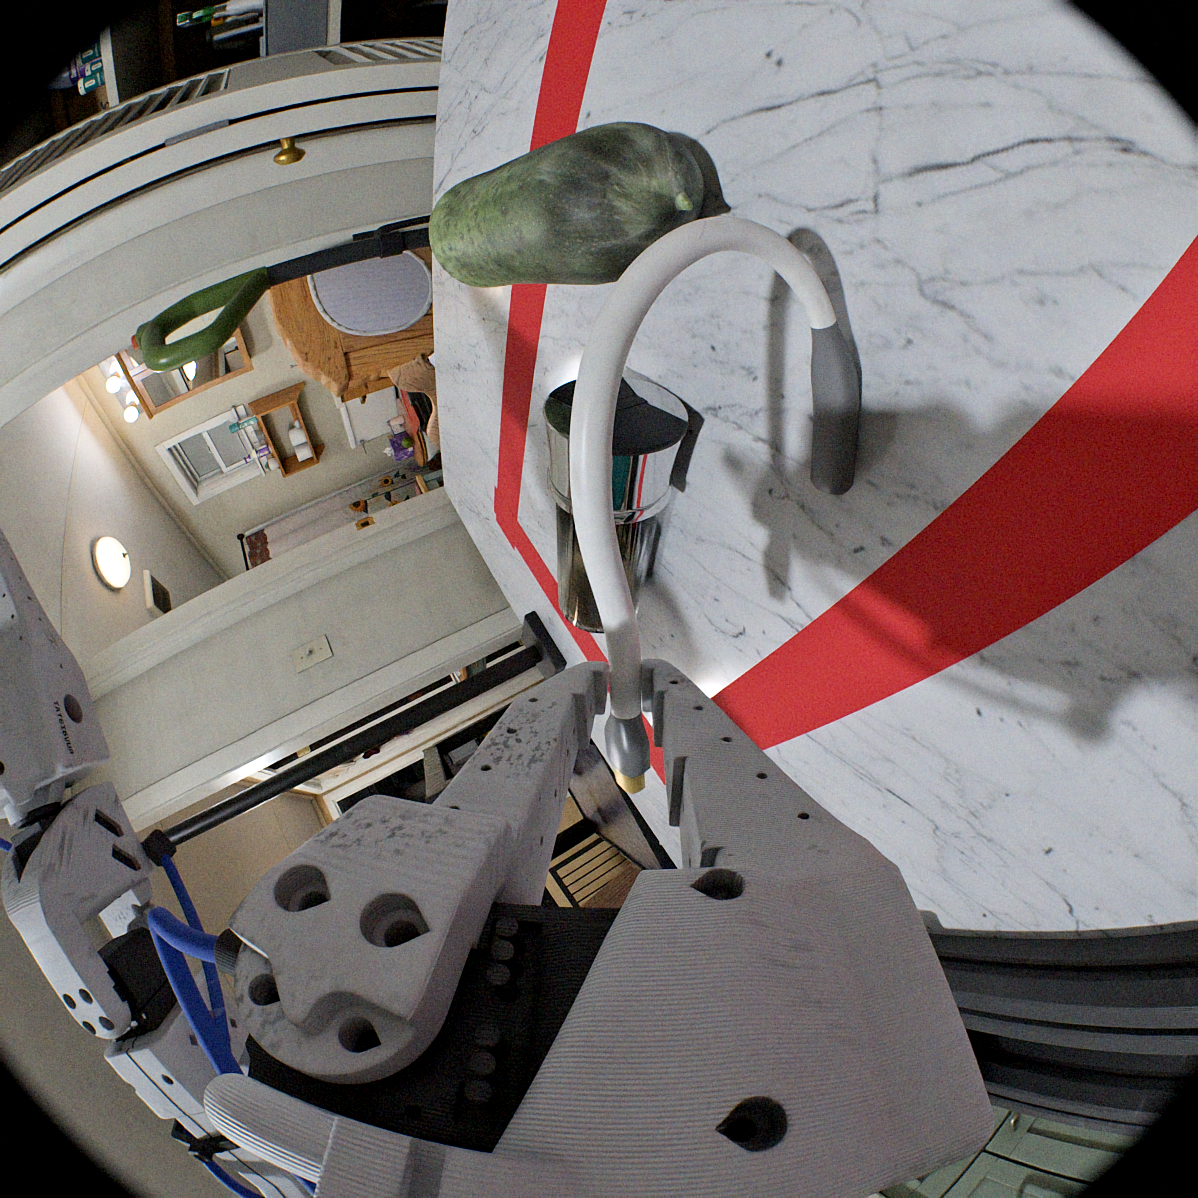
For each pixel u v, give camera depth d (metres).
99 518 1.434
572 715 0.087
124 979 0.064
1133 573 0.061
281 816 2.347
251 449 2.473
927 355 0.086
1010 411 0.075
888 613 0.129
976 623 0.103
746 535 0.170
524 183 0.102
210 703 1.004
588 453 0.072
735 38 0.067
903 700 0.135
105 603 1.344
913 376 0.092
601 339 0.065
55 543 1.042
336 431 2.868
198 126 0.172
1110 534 0.064
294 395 2.317
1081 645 0.077
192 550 2.653
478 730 1.574
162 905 0.929
